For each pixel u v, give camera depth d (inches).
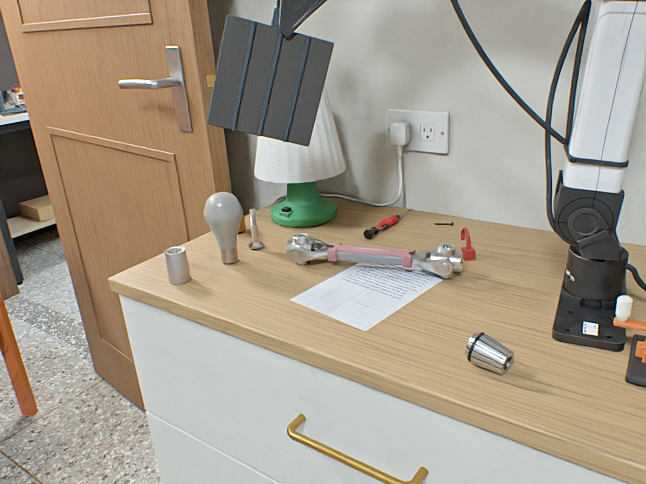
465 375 21.68
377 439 23.94
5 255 96.98
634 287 27.27
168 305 29.37
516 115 33.79
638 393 20.08
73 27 48.10
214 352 28.92
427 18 34.94
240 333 26.53
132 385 66.69
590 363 21.89
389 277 29.93
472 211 37.64
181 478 36.07
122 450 61.55
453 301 27.11
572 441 18.15
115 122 48.59
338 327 25.56
